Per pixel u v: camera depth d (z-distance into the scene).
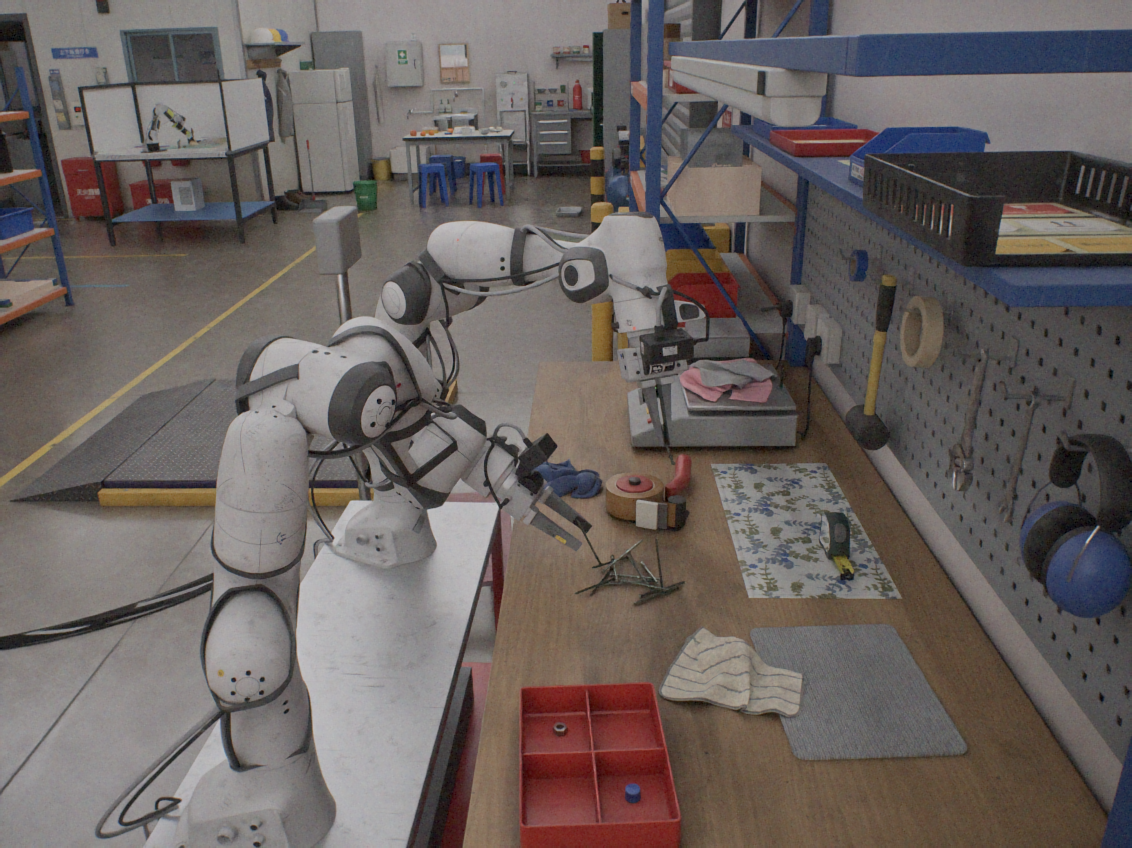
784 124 0.956
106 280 7.295
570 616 1.462
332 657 1.680
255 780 1.231
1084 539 0.941
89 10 9.437
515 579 1.568
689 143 2.520
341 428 1.107
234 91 8.318
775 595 1.502
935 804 1.083
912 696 1.257
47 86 9.736
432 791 1.853
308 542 3.312
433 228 9.044
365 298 6.554
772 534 1.688
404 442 1.355
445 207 10.224
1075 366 1.065
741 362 2.172
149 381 4.995
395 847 1.275
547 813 1.082
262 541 1.106
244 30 9.589
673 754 1.172
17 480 3.857
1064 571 0.944
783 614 1.453
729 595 1.507
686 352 1.295
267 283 7.055
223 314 6.245
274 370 1.136
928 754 1.155
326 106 11.003
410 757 1.438
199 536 3.372
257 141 8.911
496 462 1.577
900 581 1.532
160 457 3.823
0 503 3.659
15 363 5.352
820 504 1.792
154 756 2.314
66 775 2.257
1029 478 1.180
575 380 2.491
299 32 11.418
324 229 2.878
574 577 1.569
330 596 1.869
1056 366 1.109
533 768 1.126
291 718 1.215
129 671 2.638
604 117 9.692
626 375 1.379
